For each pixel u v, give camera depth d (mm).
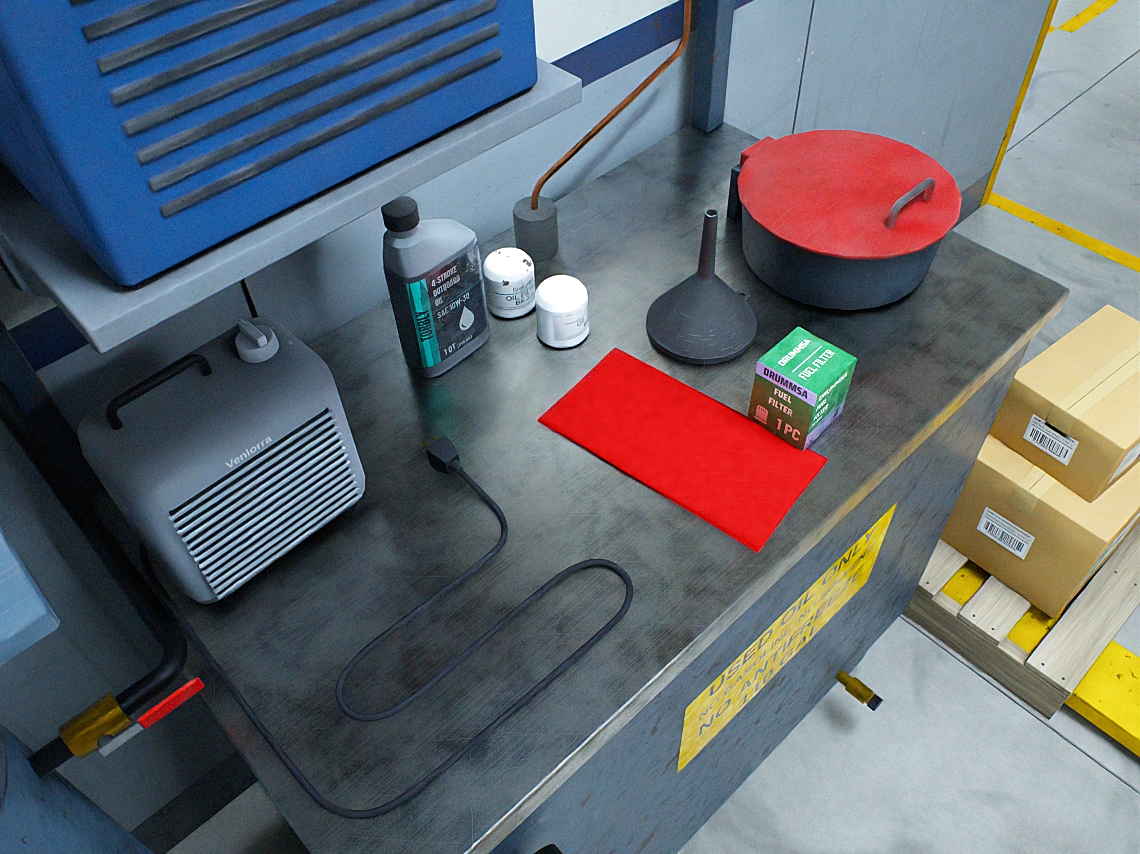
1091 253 2642
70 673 1253
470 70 640
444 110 645
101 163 501
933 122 2229
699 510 995
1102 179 2876
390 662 895
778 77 1660
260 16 517
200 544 854
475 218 1320
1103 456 1544
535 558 968
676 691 998
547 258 1290
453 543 984
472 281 1102
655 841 1358
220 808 1692
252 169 565
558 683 874
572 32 1254
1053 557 1675
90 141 490
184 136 523
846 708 1779
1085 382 1604
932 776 1686
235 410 823
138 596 885
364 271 1229
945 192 1177
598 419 1087
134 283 553
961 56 2139
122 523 1019
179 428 807
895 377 1118
